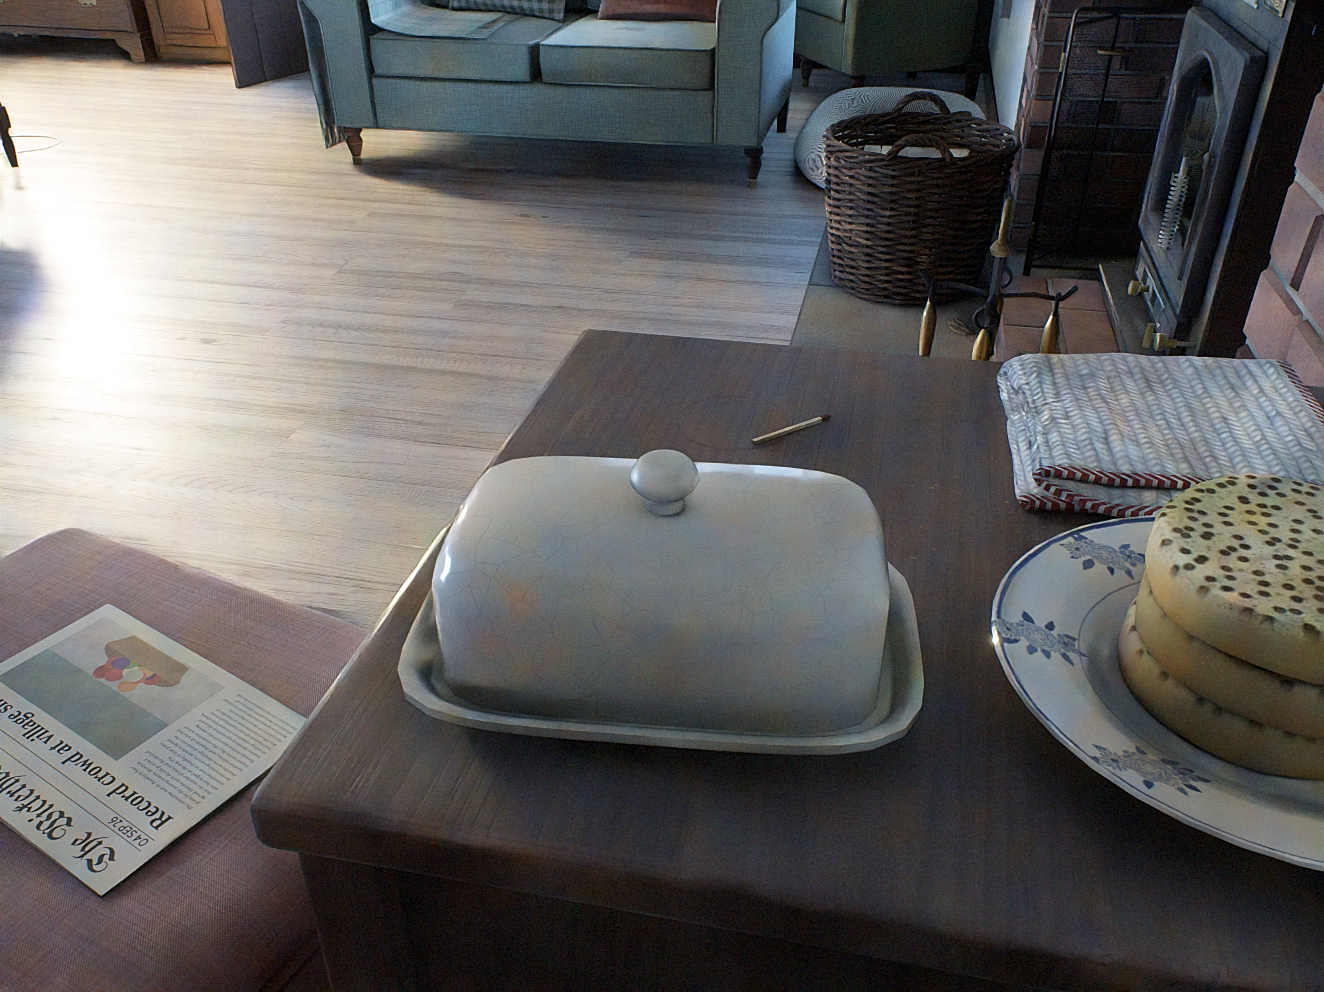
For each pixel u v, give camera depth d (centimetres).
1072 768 35.9
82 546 116.6
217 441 221.0
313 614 106.9
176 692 96.0
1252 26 169.5
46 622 105.9
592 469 39.4
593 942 36.5
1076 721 35.4
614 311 277.8
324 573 182.3
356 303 283.1
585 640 34.9
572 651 35.2
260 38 501.8
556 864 33.3
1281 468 48.0
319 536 191.6
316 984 85.4
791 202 354.4
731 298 284.7
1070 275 295.1
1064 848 33.2
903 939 31.6
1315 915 31.3
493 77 362.0
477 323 271.7
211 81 515.0
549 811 34.5
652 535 35.7
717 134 355.6
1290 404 53.2
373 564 184.3
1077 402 53.7
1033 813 34.3
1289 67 155.2
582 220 340.1
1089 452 49.7
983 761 36.2
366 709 38.5
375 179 378.9
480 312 277.7
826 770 35.9
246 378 245.6
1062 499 48.6
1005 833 33.7
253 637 103.6
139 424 227.3
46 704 94.9
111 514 198.1
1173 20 258.2
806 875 32.4
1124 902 31.6
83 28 552.1
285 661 100.6
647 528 36.0
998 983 33.3
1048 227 295.1
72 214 345.6
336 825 34.6
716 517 36.5
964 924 31.1
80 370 249.4
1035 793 35.0
